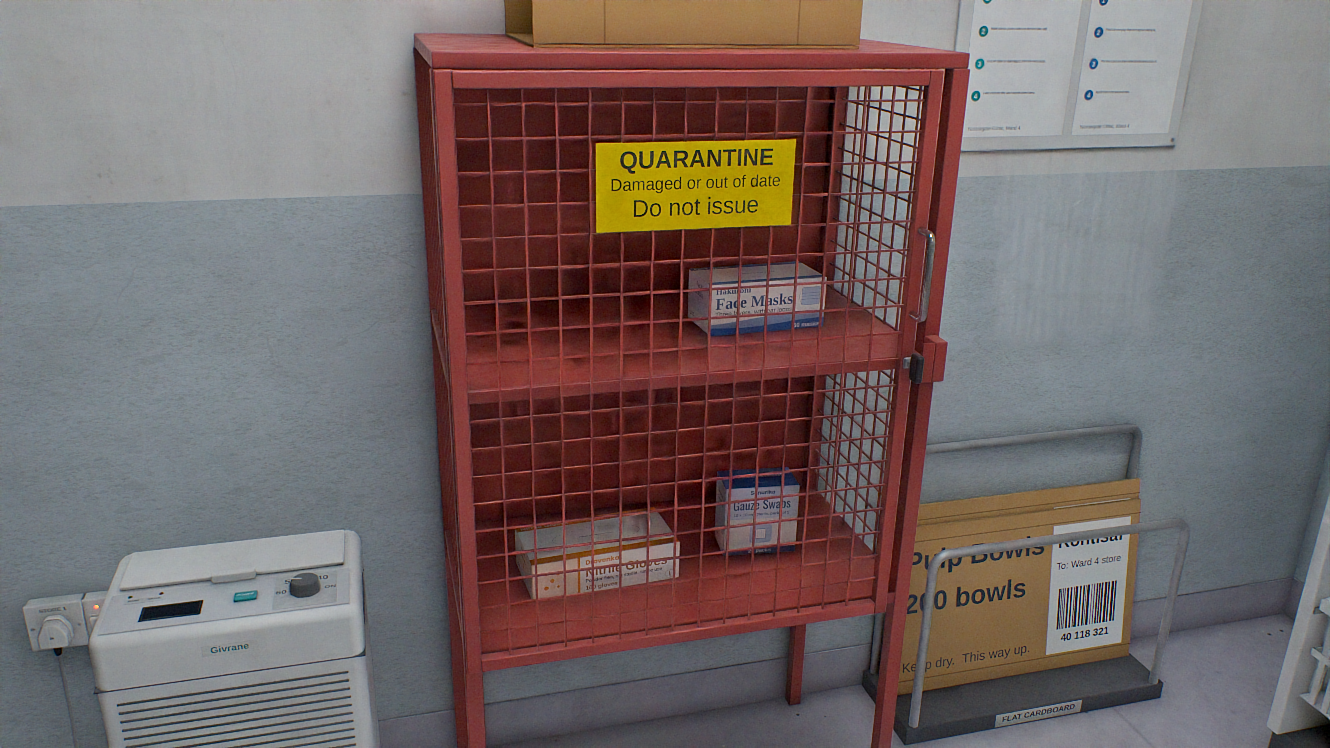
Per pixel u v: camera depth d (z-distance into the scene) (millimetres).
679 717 2138
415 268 1688
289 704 1493
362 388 1732
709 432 1921
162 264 1583
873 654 2206
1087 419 2171
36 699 1766
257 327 1653
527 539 1673
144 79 1491
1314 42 2003
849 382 1984
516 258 1711
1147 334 2137
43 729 1787
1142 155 1986
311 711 1505
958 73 1391
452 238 1265
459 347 1314
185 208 1564
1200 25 1923
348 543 1631
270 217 1601
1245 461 2335
